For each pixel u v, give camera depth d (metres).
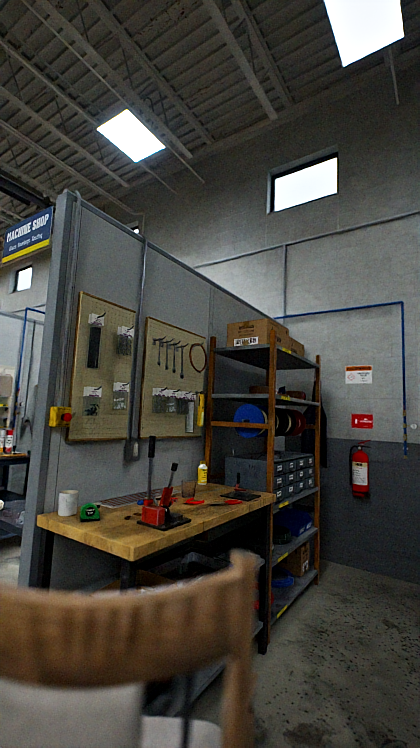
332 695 1.765
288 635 2.244
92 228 1.825
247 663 0.509
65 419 1.565
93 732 0.456
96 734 0.456
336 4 2.601
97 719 0.456
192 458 2.476
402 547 3.149
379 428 3.369
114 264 1.940
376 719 1.633
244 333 2.582
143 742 0.887
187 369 2.415
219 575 0.505
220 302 2.847
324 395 3.697
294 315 3.943
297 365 3.081
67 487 1.662
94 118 4.599
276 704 1.694
